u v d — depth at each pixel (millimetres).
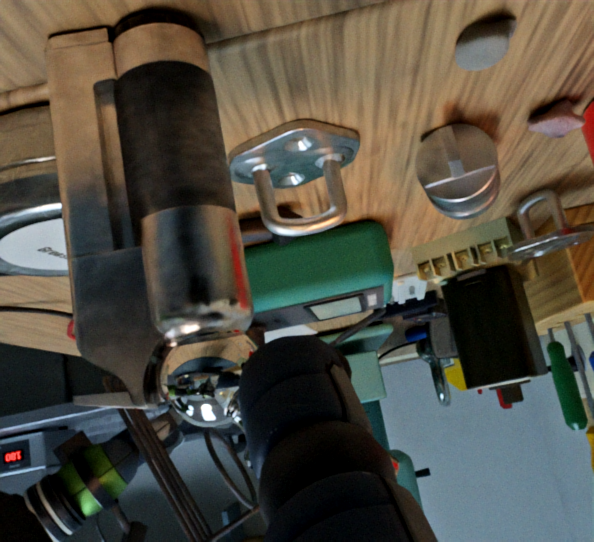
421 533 65
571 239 314
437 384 953
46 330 420
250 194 248
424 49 168
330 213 210
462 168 206
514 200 334
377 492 67
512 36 162
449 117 214
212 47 151
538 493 1661
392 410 1747
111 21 133
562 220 308
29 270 192
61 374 1843
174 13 134
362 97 188
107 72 130
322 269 305
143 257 121
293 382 85
